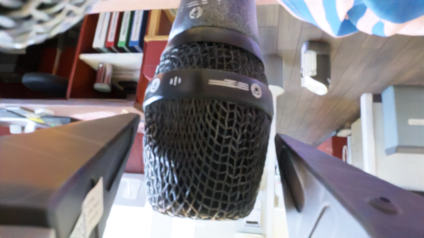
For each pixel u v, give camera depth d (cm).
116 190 7.6
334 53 213.9
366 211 5.0
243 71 8.6
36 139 5.8
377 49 202.3
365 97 288.6
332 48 206.8
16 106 139.4
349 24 26.2
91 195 5.5
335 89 285.7
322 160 7.8
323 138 534.9
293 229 7.4
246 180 8.2
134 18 145.2
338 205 5.5
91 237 6.0
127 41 144.4
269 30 189.9
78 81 144.1
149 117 8.9
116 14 147.9
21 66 196.3
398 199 5.8
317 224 6.3
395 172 266.5
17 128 195.7
